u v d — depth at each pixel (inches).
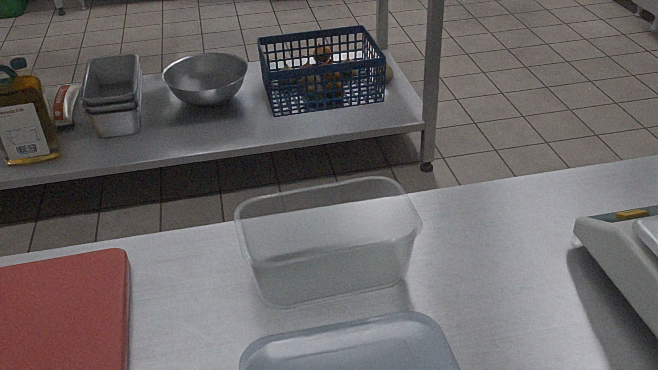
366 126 85.45
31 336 21.72
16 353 21.15
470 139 96.68
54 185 90.81
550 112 102.23
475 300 23.40
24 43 131.63
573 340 21.78
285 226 27.15
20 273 24.23
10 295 23.31
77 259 24.75
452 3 141.17
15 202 87.90
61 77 118.41
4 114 76.23
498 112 102.79
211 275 24.92
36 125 78.02
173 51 125.93
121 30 135.37
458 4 140.57
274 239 26.50
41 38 133.41
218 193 87.94
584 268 24.53
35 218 84.90
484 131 98.36
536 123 99.70
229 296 23.99
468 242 25.94
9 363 20.83
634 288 21.76
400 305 23.33
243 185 89.24
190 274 25.01
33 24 139.79
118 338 21.51
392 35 128.46
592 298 23.28
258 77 98.08
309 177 90.23
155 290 24.38
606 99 104.93
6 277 24.08
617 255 22.47
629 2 138.08
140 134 85.81
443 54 120.63
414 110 88.40
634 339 21.73
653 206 25.12
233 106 91.07
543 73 113.05
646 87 107.70
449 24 131.90
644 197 27.88
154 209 85.57
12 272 24.29
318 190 87.70
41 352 21.15
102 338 21.54
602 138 95.65
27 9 147.27
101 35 133.59
